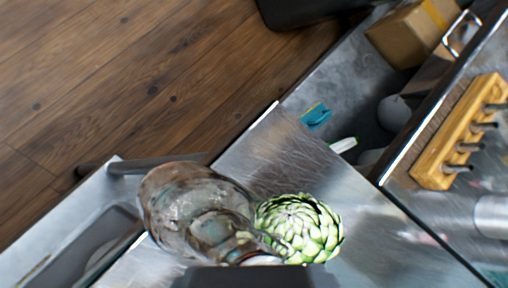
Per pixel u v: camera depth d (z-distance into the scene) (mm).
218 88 1673
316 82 1508
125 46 1518
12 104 1334
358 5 1477
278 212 547
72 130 1409
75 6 1451
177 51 1608
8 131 1322
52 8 1416
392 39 1586
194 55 1639
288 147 649
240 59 1732
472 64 881
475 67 884
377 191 725
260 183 621
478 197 849
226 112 1680
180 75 1604
